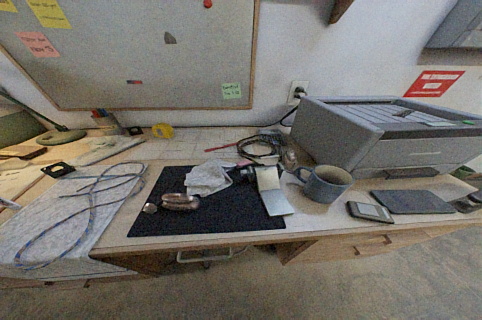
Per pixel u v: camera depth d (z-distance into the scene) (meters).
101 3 0.436
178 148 0.587
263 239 0.301
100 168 0.474
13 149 0.527
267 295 0.714
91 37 0.488
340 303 0.695
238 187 0.414
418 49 0.601
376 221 0.329
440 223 0.336
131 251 0.280
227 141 0.640
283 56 0.580
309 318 0.654
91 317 0.646
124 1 0.437
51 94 0.602
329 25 0.523
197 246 0.291
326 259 0.704
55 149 0.569
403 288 0.744
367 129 0.320
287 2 0.473
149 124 0.749
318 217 0.344
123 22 0.469
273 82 0.649
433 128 0.321
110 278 0.596
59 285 0.527
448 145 0.363
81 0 0.429
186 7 0.456
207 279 0.762
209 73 0.594
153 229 0.311
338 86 0.685
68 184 0.414
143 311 0.664
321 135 0.472
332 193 0.335
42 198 0.373
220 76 0.605
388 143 0.336
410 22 0.536
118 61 0.541
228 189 0.407
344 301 0.701
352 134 0.357
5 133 0.580
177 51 0.534
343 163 0.392
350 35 0.549
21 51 0.499
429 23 0.542
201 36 0.509
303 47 0.564
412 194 0.393
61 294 0.707
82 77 0.568
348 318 0.655
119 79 0.583
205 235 0.306
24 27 0.459
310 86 0.675
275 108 0.741
